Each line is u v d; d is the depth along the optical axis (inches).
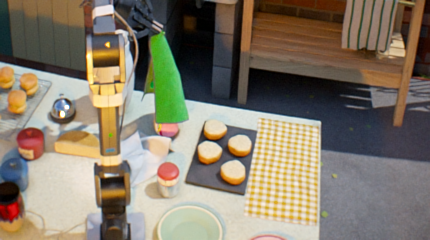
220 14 123.59
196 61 143.03
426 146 119.48
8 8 126.81
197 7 134.92
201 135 66.61
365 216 101.16
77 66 128.76
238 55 144.20
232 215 56.59
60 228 52.45
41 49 128.86
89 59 45.79
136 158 60.69
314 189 60.56
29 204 54.50
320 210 102.20
